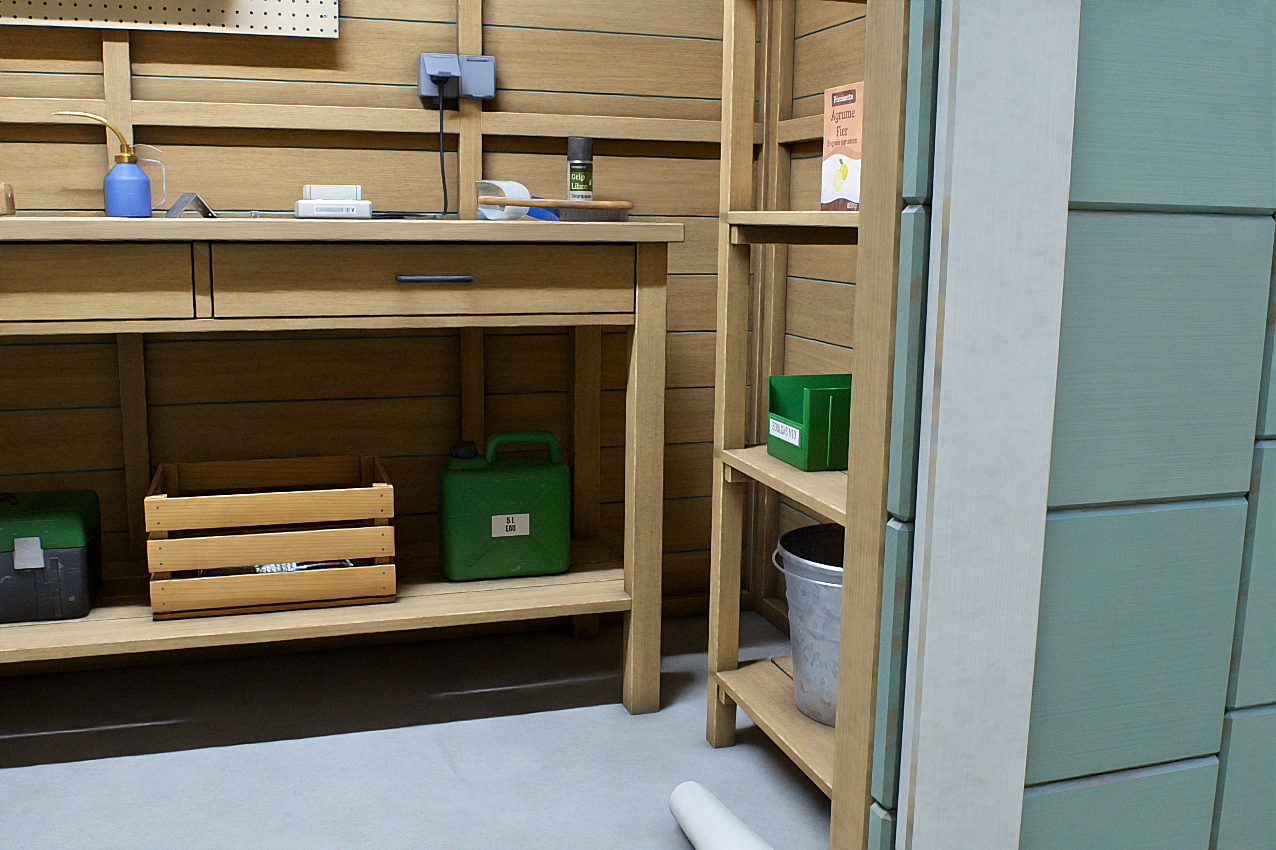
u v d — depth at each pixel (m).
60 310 1.725
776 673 1.963
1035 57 0.434
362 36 2.271
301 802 1.780
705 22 2.475
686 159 2.512
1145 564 0.505
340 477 2.259
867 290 0.483
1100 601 0.501
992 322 0.447
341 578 1.999
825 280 2.374
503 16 2.347
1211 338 0.496
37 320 1.737
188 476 2.172
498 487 2.147
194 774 1.860
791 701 1.849
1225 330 0.498
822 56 2.341
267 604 1.983
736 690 1.890
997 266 0.443
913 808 0.474
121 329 1.757
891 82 0.458
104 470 2.261
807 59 2.406
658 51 2.455
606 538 2.601
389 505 2.003
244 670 2.296
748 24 1.797
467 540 2.146
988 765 0.481
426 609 2.010
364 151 2.309
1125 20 0.457
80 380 2.218
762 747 1.997
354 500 1.984
